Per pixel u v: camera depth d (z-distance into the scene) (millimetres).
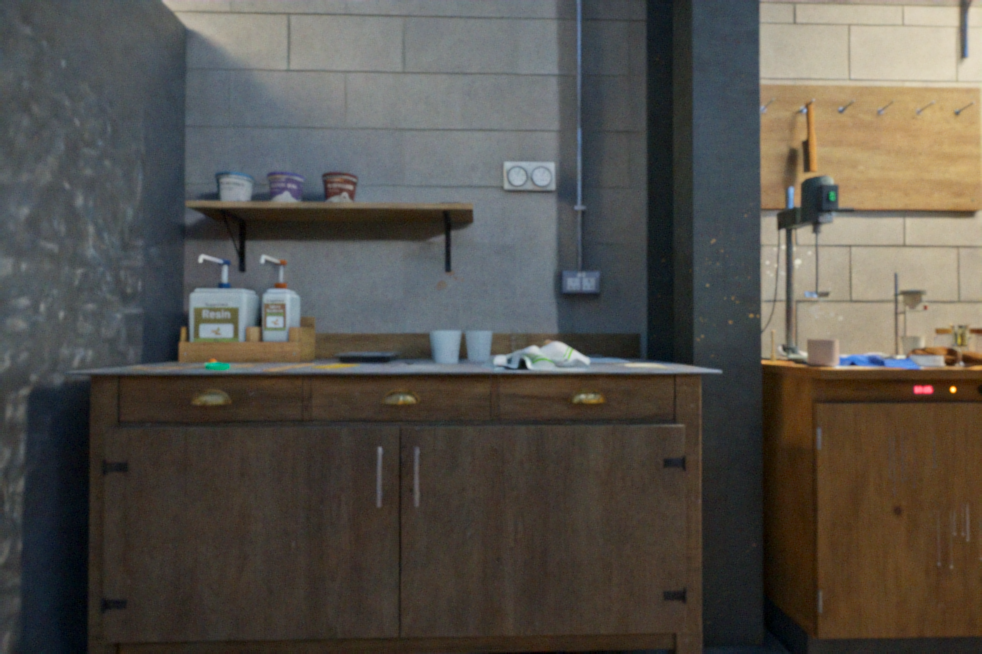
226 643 1381
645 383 1415
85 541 1510
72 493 1461
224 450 1354
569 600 1379
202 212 1896
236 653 1381
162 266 1881
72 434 1461
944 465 1498
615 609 1382
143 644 1374
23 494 1303
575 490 1382
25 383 1308
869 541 1489
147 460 1348
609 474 1385
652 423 1415
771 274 2101
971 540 1498
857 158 2099
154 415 1373
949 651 1554
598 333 2053
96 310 1553
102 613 1333
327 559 1360
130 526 1345
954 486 1498
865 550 1488
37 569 1344
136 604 1343
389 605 1364
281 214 1927
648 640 1416
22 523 1300
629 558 1385
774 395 1696
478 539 1373
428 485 1370
